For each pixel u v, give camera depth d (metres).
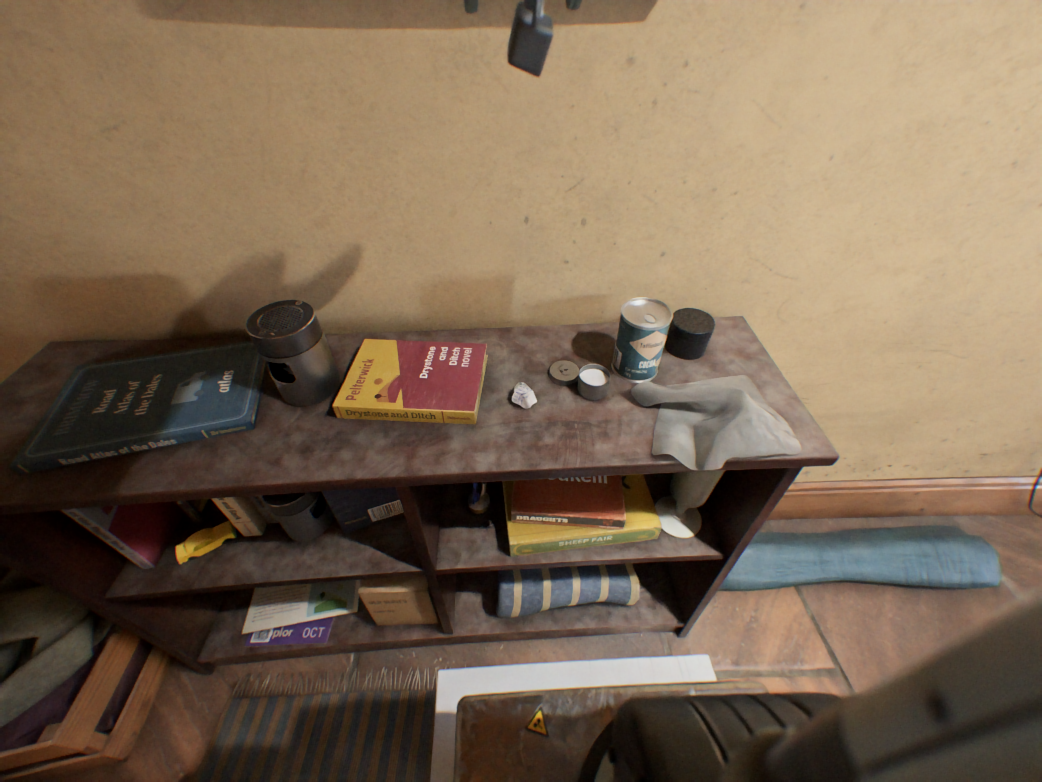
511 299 0.891
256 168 0.710
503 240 0.806
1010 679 0.064
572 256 0.835
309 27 0.603
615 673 0.594
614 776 0.251
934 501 1.456
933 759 0.075
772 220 0.812
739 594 1.342
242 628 1.209
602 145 0.710
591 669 0.597
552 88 0.657
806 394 1.126
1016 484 1.410
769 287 0.907
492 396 0.769
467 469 0.664
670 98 0.675
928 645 1.262
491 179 0.735
